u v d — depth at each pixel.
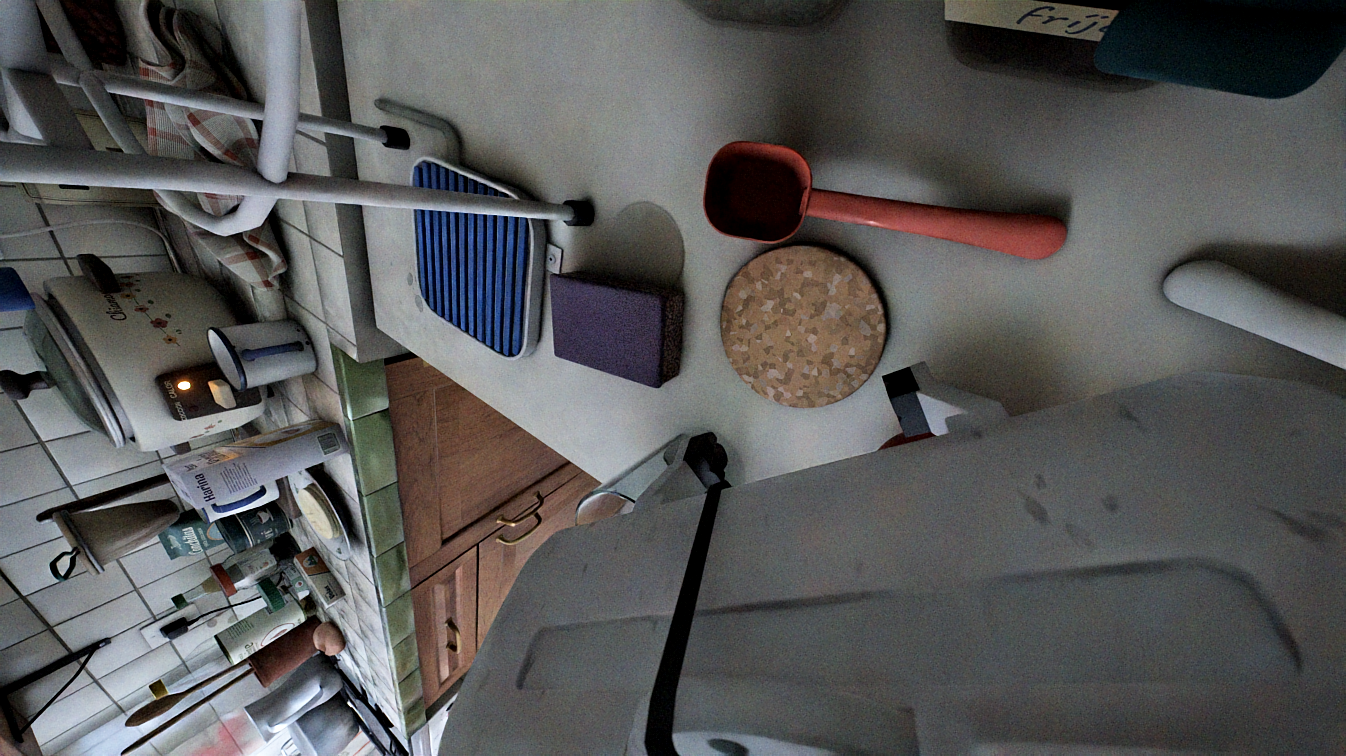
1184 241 0.152
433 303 0.380
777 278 0.224
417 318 0.431
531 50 0.263
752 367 0.248
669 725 0.062
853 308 0.209
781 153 0.187
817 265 0.211
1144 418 0.076
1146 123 0.148
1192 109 0.142
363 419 0.573
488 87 0.290
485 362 0.395
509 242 0.305
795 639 0.079
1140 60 0.080
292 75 0.123
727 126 0.219
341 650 1.018
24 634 0.794
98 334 0.499
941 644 0.067
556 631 0.115
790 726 0.057
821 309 0.217
